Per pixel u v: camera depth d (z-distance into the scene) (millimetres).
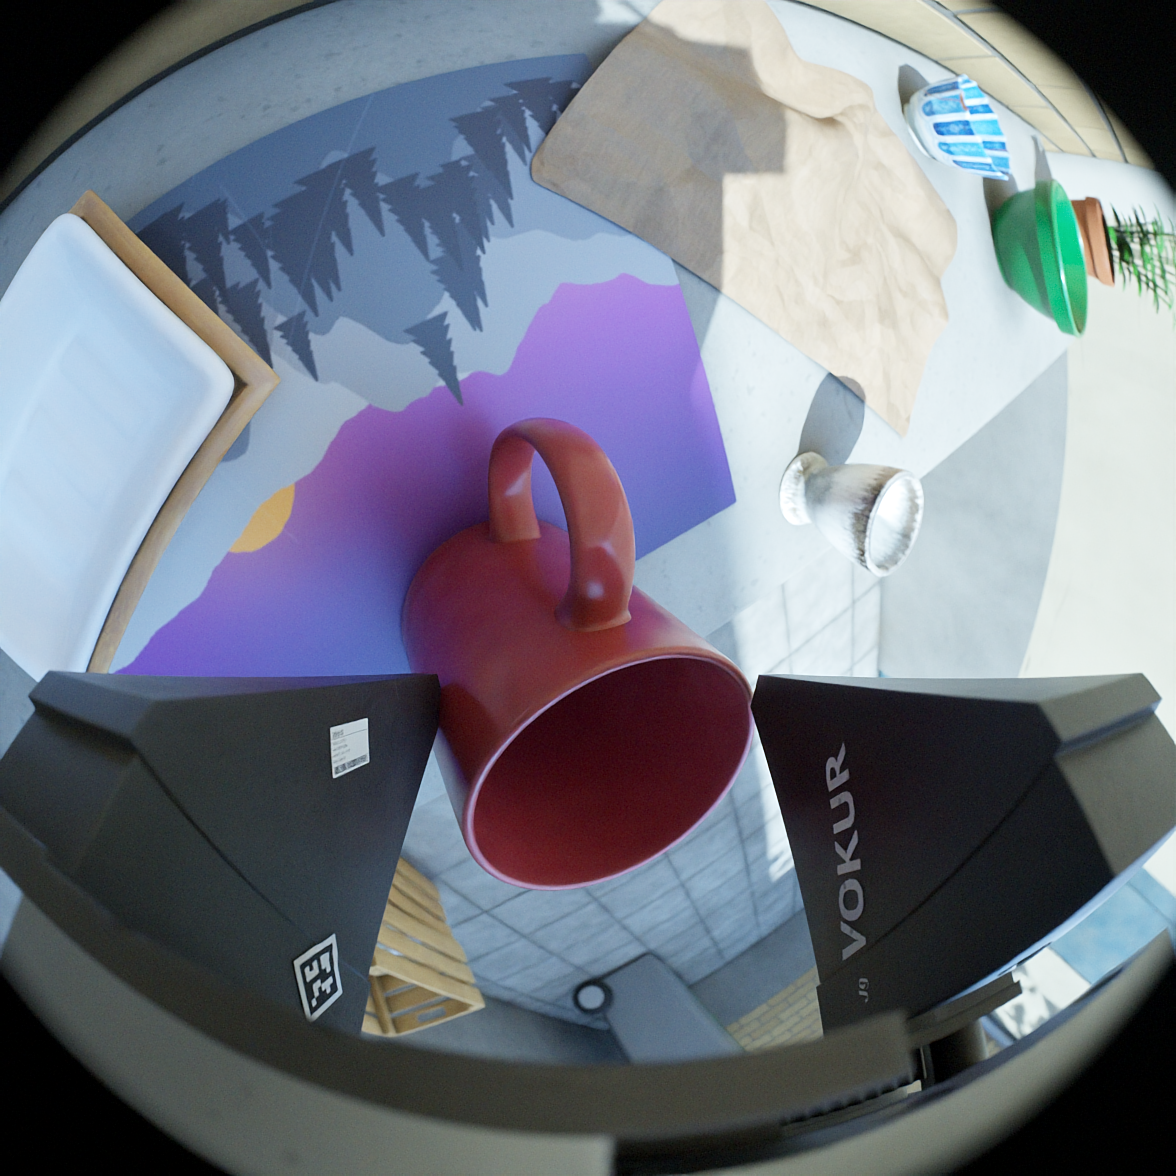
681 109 127
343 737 70
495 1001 1672
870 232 194
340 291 129
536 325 160
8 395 62
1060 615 870
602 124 128
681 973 2469
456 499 173
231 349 94
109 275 61
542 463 181
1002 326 291
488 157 127
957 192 217
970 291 256
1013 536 950
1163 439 428
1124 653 675
